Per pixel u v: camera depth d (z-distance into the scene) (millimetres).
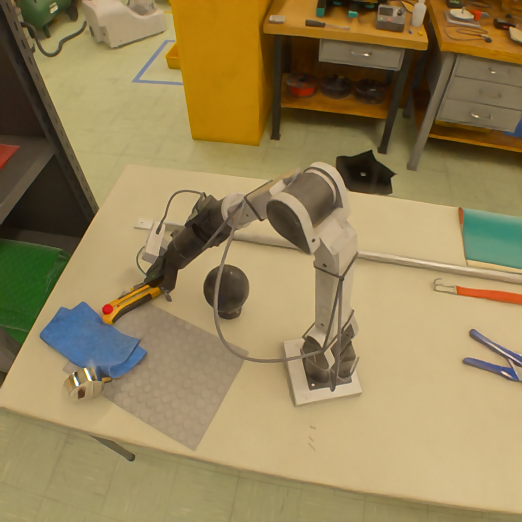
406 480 662
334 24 1851
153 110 2668
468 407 737
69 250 1284
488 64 1687
